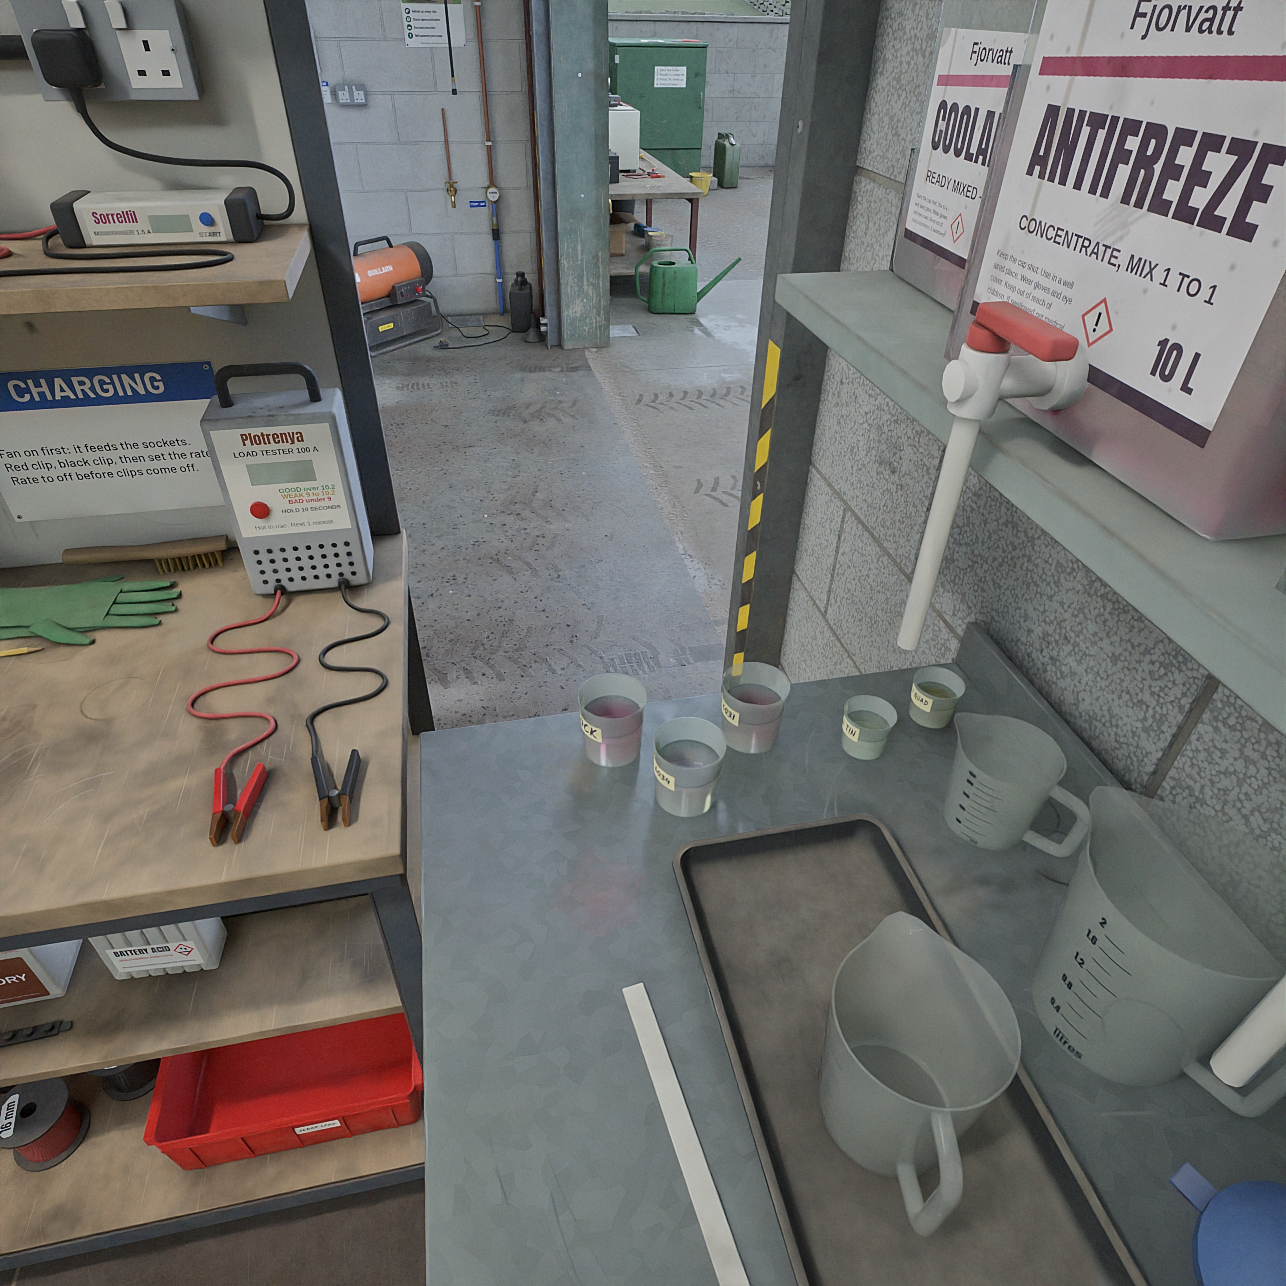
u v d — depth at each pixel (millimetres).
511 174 4611
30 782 839
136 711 924
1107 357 386
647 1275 524
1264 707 295
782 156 1223
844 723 876
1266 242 305
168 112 882
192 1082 1285
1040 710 868
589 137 3972
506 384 4128
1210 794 703
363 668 982
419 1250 1283
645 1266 528
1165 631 334
